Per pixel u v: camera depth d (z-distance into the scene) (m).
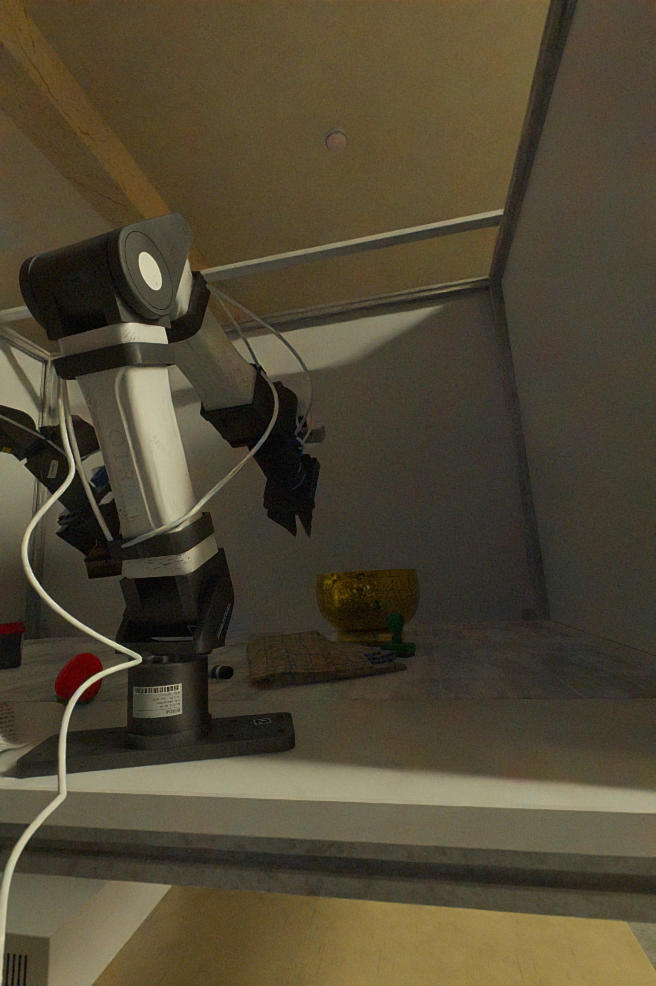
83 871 0.299
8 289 3.056
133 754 0.333
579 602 0.915
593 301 0.717
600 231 0.671
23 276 0.334
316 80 1.891
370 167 2.304
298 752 0.342
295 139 2.137
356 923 0.831
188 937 0.821
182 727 0.347
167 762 0.335
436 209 2.591
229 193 2.409
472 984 0.695
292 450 0.640
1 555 1.389
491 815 0.249
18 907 0.733
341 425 1.375
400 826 0.257
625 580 0.698
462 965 0.729
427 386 1.341
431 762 0.310
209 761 0.335
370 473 1.330
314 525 1.338
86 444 0.798
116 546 0.371
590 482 0.799
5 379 1.462
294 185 2.383
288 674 0.567
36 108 1.708
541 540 1.154
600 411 0.730
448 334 1.356
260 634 1.185
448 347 1.349
